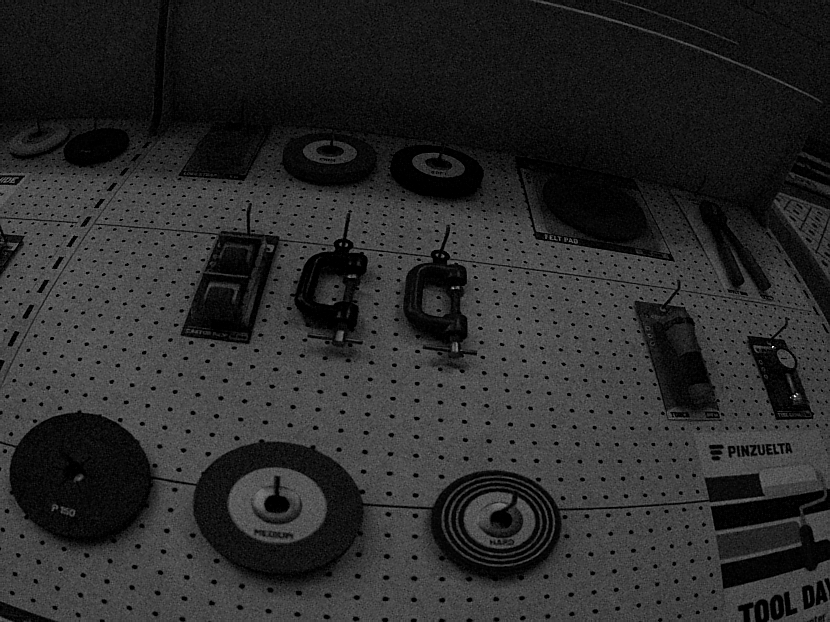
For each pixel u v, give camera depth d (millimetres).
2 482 406
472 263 761
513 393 613
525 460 551
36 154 799
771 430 628
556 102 913
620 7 1063
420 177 849
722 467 574
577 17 760
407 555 455
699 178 1039
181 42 791
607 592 445
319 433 535
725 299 816
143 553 401
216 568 409
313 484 464
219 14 752
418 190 852
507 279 750
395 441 544
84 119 904
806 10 1616
